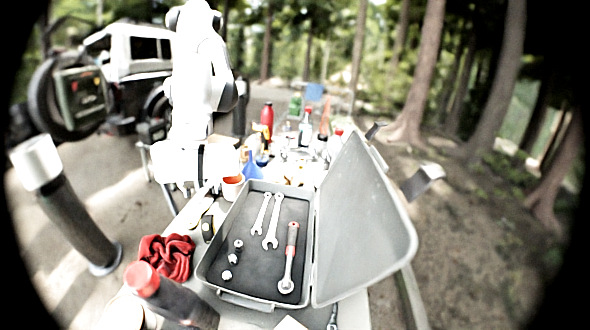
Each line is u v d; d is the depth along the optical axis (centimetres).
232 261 31.5
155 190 142.1
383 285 90.6
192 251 35.8
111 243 71.5
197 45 38.2
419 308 64.3
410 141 366.9
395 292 84.8
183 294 15.2
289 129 167.3
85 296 38.2
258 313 26.0
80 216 48.6
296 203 54.6
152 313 18.9
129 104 144.0
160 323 18.3
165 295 13.4
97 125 96.4
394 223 18.2
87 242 50.2
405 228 15.9
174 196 141.8
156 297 12.4
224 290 24.6
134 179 147.6
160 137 137.3
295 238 40.0
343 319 25.9
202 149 32.6
